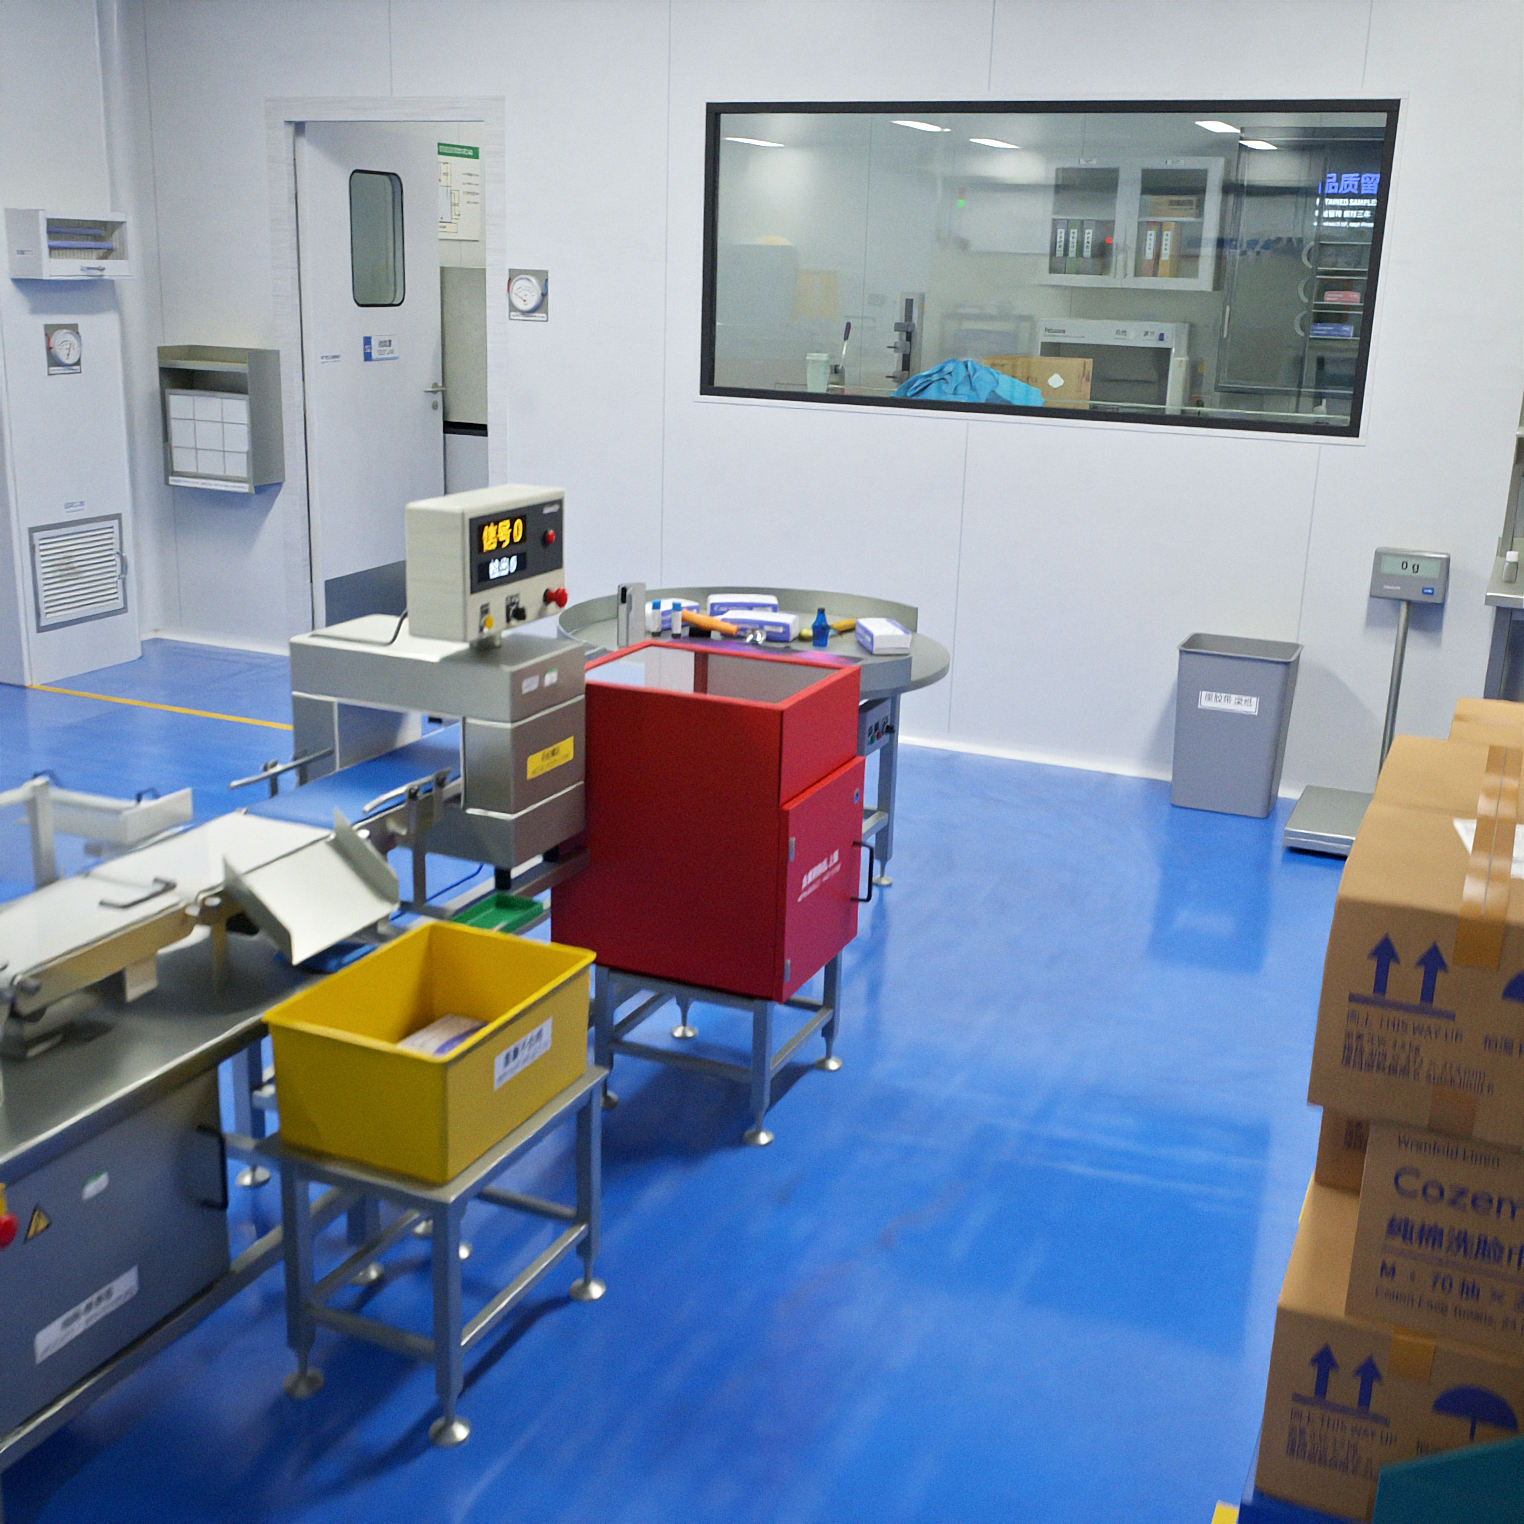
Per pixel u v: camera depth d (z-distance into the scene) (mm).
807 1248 3079
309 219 6986
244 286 7040
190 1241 2508
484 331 7991
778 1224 3152
